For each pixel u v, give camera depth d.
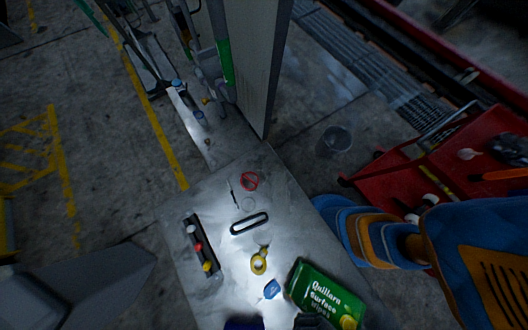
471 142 0.698
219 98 0.601
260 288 0.418
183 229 0.471
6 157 1.529
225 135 0.877
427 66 1.737
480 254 0.326
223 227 0.470
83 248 1.247
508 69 1.783
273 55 0.346
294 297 0.384
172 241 0.460
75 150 1.541
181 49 1.996
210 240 0.459
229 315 0.400
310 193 1.358
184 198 0.502
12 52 2.037
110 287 0.806
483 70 1.625
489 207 0.335
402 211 1.108
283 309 0.402
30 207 1.363
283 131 1.568
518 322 0.283
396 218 0.746
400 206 1.106
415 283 1.129
